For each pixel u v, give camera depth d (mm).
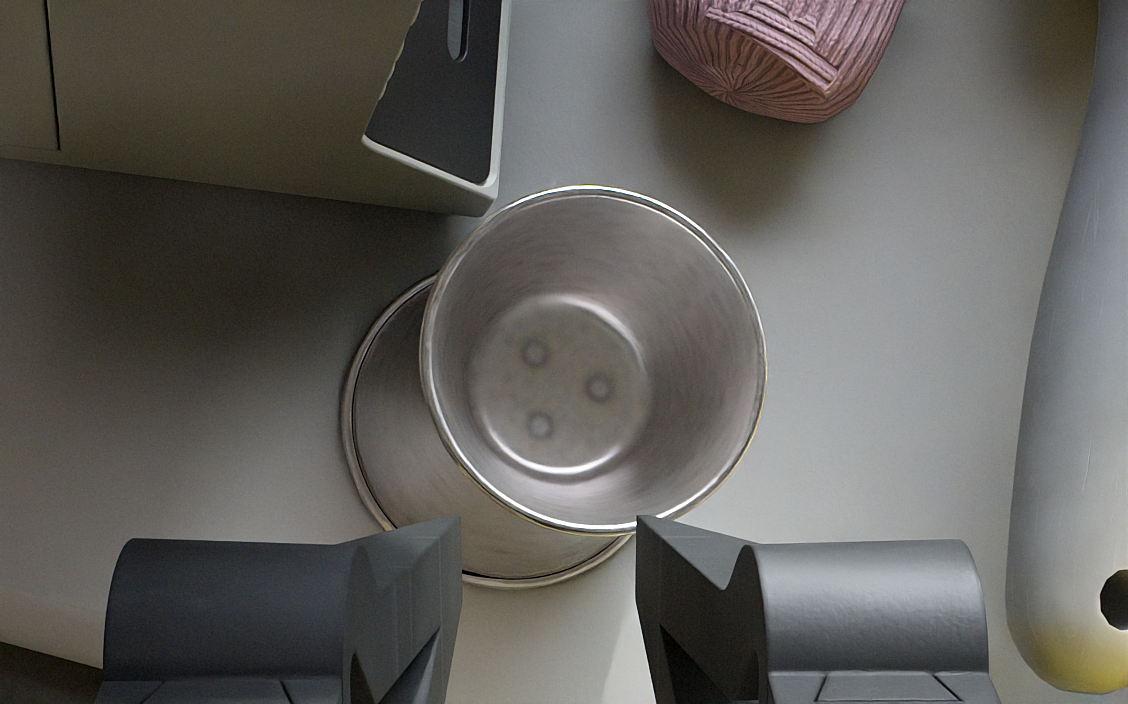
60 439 366
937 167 406
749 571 226
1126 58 381
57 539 366
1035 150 411
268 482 375
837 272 401
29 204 365
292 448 376
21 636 368
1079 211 380
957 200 407
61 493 366
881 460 403
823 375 400
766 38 370
